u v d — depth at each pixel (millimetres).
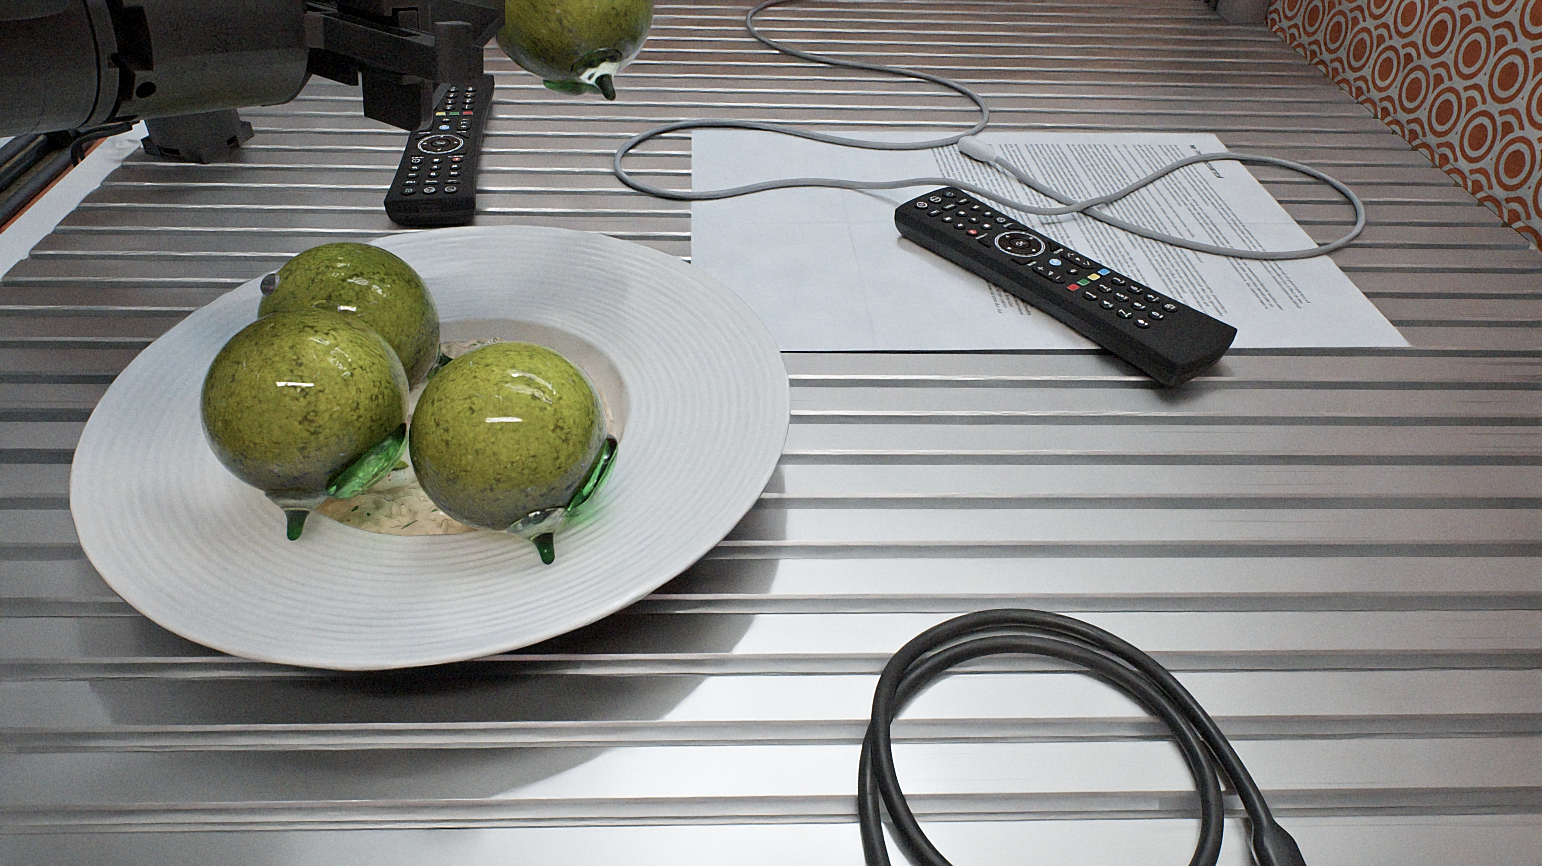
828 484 488
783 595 434
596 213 694
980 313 606
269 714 381
